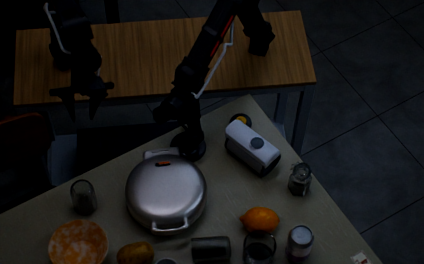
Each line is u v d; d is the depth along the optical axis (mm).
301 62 2414
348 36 3468
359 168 3089
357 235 2110
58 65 2373
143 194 2068
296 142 2661
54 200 2153
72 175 2878
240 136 2170
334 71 3357
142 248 2000
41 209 2137
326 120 3215
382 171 3084
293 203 2161
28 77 2364
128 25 2486
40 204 2146
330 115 3229
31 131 2280
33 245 2077
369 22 3516
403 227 2949
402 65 3382
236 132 2176
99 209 2140
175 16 3516
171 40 2454
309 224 2126
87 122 3189
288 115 3225
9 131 2249
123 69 2387
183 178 2097
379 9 3560
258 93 2396
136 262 1995
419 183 3056
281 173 2213
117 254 2009
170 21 2498
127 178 2116
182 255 2069
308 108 2493
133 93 2337
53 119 3194
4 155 2309
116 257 2062
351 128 3195
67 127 3174
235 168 2220
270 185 2191
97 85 1896
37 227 2107
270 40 2363
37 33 2461
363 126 3201
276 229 2116
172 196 2065
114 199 2158
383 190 3036
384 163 3104
